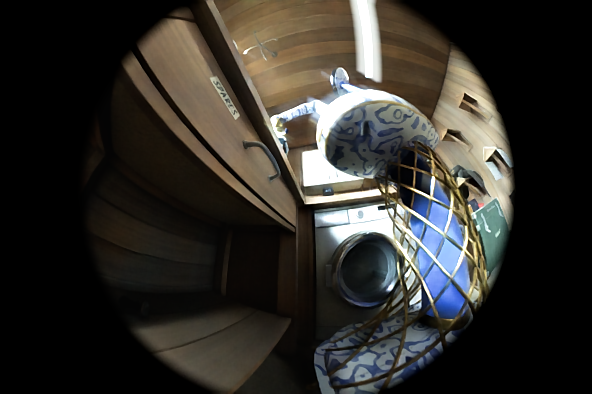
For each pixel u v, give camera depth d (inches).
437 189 6.71
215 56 3.55
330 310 14.65
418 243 6.58
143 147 3.93
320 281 18.83
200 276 15.81
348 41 20.52
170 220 13.21
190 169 7.19
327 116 9.96
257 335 6.69
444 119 26.78
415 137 7.94
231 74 5.28
